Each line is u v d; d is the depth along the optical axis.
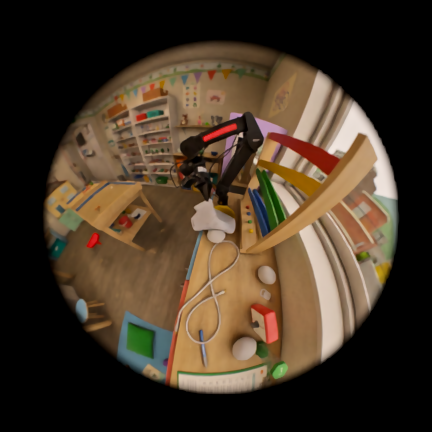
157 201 1.499
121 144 1.003
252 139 0.203
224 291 0.225
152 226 1.132
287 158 0.371
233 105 0.728
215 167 1.297
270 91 0.378
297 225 0.137
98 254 0.605
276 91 0.292
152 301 0.552
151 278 0.702
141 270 0.722
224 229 0.313
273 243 0.217
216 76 0.395
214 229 0.322
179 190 1.826
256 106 0.689
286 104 0.248
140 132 0.895
